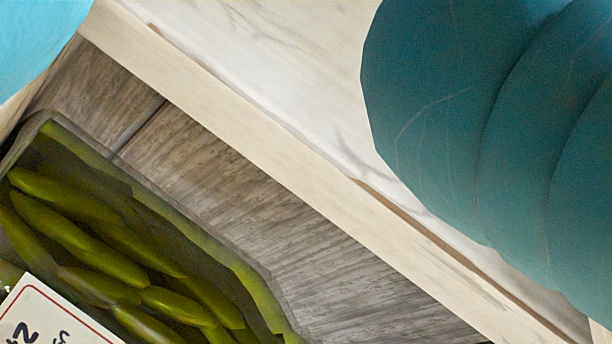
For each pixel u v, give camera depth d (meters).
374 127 0.089
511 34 0.082
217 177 0.811
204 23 0.370
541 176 0.080
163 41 0.369
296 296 0.914
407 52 0.086
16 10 0.078
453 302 0.405
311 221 0.782
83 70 0.797
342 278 0.832
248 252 0.895
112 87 0.793
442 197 0.087
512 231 0.083
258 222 0.835
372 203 0.378
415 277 0.405
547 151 0.080
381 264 0.774
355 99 0.376
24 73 0.082
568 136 0.080
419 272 0.400
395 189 0.375
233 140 0.399
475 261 0.378
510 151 0.081
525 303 0.380
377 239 0.398
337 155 0.373
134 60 0.391
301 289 0.896
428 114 0.085
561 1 0.083
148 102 0.781
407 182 0.089
